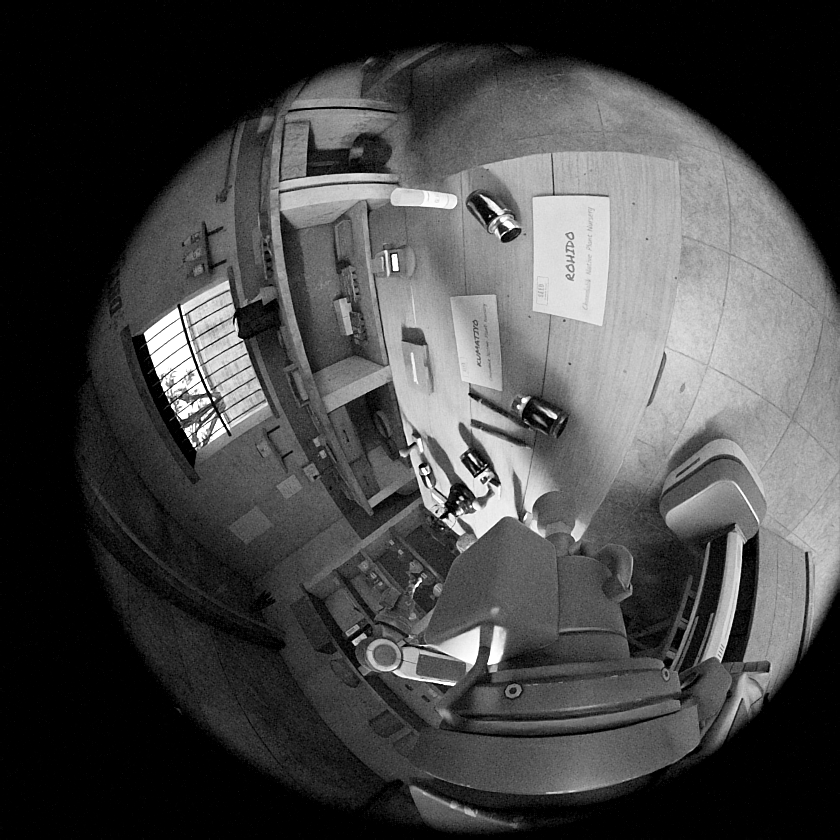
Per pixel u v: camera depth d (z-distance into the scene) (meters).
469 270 0.308
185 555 0.901
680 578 1.038
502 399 0.402
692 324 0.576
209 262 0.671
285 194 0.580
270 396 1.538
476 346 0.376
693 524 0.662
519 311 0.296
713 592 0.414
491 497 0.526
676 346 0.666
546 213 0.190
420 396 0.576
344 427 1.621
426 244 0.325
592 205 0.154
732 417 0.587
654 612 1.315
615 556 0.065
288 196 0.602
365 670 1.156
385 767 0.549
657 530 1.073
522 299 0.283
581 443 0.335
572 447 0.350
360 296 1.448
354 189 0.833
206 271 0.639
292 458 1.893
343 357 1.920
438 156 0.732
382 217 0.343
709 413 0.665
